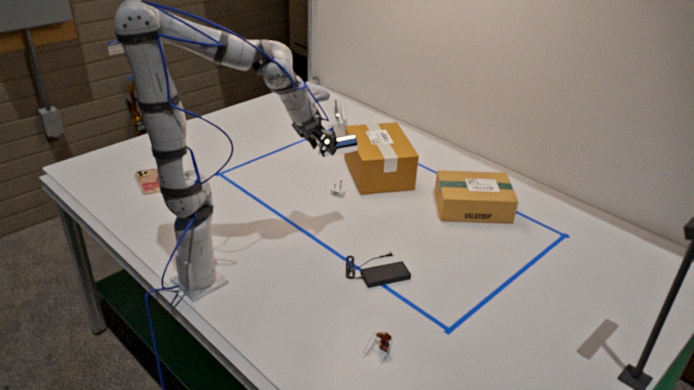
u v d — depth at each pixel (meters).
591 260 1.813
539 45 1.989
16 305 2.670
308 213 1.956
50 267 2.889
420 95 2.438
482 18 2.105
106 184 2.050
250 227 1.879
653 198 1.904
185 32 1.330
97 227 1.851
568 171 2.083
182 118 1.377
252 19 3.560
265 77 1.384
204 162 2.201
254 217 1.925
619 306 1.648
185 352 2.178
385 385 1.389
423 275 1.721
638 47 1.770
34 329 2.556
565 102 1.997
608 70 1.857
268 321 1.544
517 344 1.514
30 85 2.852
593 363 1.473
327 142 1.657
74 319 2.613
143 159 2.201
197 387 2.052
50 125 2.925
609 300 1.667
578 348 1.512
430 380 1.407
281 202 2.003
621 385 1.421
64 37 2.852
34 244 3.029
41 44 2.795
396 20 2.386
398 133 2.156
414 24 2.328
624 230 1.952
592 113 1.944
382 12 2.423
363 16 2.505
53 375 2.361
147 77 1.294
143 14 1.234
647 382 1.417
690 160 1.782
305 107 1.493
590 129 1.969
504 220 1.945
